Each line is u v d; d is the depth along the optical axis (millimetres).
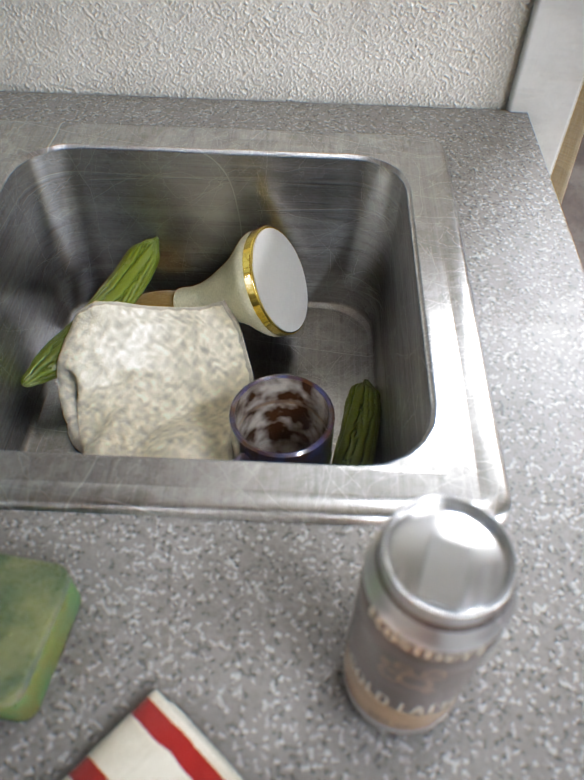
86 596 350
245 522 379
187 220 672
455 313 487
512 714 318
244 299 618
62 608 323
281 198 651
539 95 665
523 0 613
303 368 682
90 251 700
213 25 640
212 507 381
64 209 660
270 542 372
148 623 342
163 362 613
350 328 719
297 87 683
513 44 643
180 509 380
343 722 314
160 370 612
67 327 630
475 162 619
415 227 552
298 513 380
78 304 727
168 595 351
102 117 657
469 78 669
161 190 650
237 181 640
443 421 425
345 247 687
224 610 347
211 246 693
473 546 228
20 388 613
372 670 261
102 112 663
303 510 380
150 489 388
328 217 664
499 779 300
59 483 390
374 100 690
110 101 677
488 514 233
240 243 628
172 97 685
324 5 623
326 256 697
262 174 634
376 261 676
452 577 220
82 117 656
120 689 321
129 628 340
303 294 689
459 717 316
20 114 658
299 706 318
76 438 607
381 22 632
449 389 441
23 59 672
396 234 623
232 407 529
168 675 326
